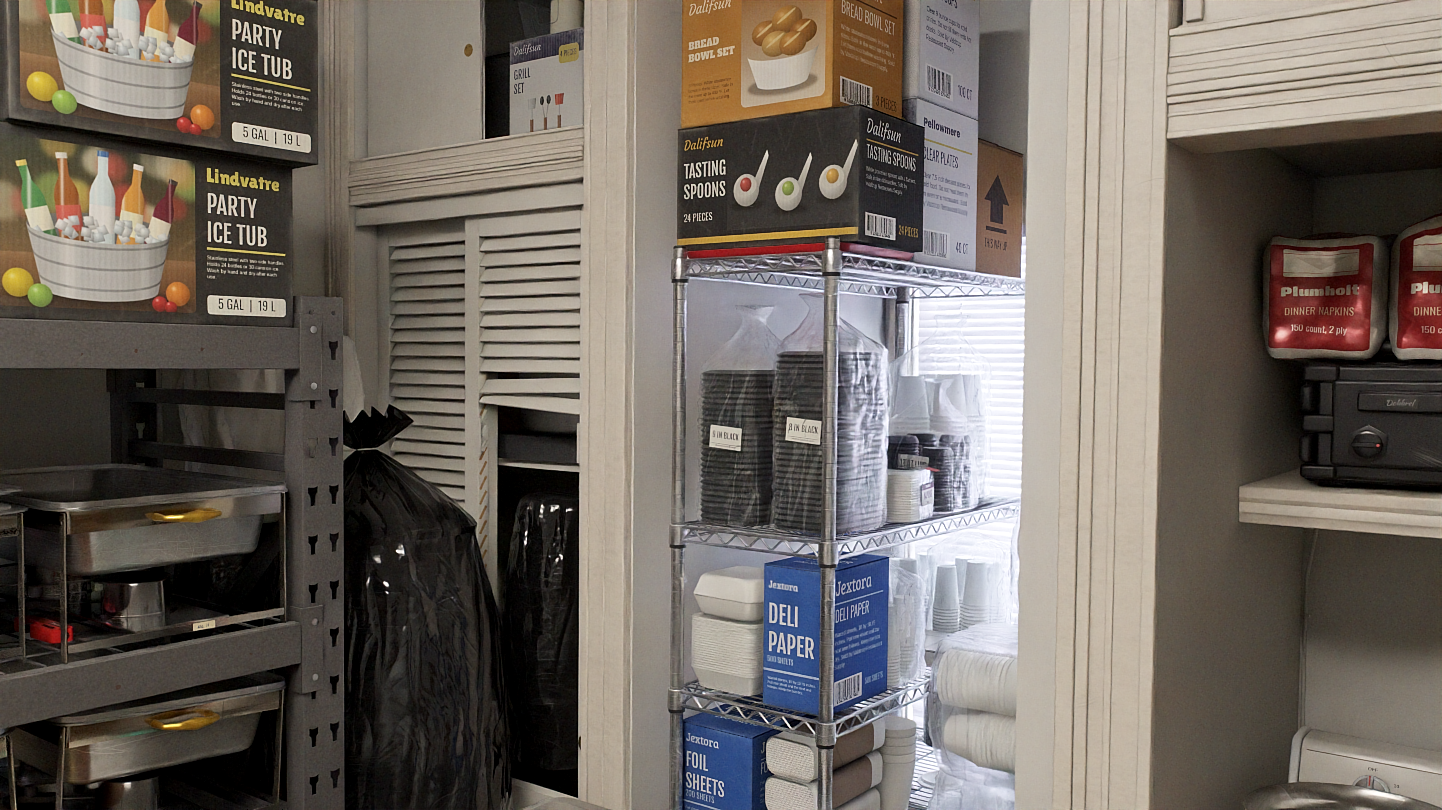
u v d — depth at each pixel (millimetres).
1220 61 1535
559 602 2360
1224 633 1902
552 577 2353
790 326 2583
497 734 2197
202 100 1679
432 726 2079
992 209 2508
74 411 2280
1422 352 1823
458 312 2559
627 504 2183
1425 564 2235
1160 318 1591
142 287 1641
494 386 2453
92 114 1564
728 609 2169
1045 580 1715
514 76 2547
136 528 1664
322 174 2696
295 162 1805
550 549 2362
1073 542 1665
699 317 2328
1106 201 1635
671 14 2231
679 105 2258
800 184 2031
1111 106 1627
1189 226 1678
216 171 1721
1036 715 1728
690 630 2337
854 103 2039
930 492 2293
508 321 2419
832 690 1995
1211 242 1770
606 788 2233
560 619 2362
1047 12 1690
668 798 2299
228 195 1737
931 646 2409
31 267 1526
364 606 2061
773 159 2063
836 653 2044
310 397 1844
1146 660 1614
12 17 1486
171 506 1692
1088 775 1672
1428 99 1402
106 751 1649
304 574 1849
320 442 1864
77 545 1610
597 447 2223
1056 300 1693
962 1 2319
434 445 2634
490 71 2607
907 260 2168
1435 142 1951
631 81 2153
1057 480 1700
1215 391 1814
